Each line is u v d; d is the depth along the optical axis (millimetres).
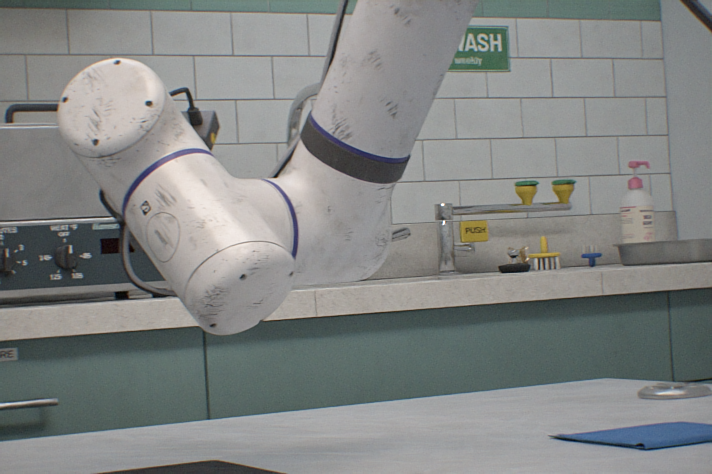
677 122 3363
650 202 3119
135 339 2205
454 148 3146
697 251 2752
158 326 2182
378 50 1432
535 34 3242
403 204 3089
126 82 1438
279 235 1444
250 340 2284
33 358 2138
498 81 3198
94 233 2328
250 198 1436
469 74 3167
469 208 3049
